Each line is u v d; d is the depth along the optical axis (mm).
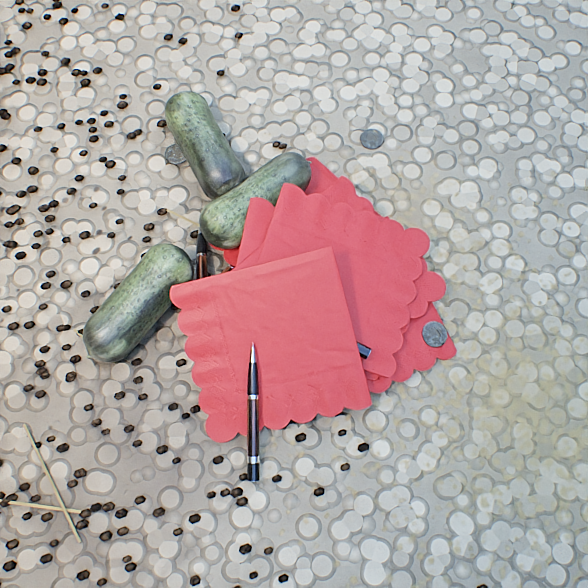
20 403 882
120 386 889
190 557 820
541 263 943
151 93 1033
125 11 1080
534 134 1011
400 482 848
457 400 880
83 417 875
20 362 899
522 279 935
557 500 843
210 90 1036
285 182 911
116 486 847
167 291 877
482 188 981
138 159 997
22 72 1045
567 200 976
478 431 869
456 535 829
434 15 1080
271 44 1063
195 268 943
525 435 866
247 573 815
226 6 1085
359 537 828
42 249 952
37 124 1015
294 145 1004
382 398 882
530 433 869
